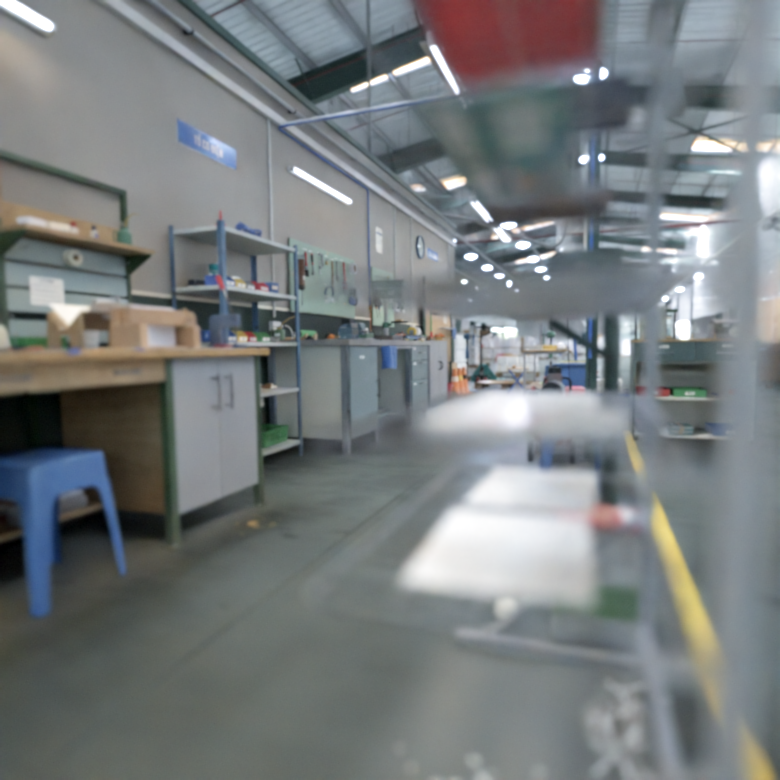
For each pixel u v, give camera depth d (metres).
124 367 2.050
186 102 3.595
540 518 1.005
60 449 2.017
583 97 0.607
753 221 0.475
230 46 4.015
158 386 2.313
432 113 0.662
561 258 2.011
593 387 3.881
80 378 1.875
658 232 1.274
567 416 0.731
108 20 3.016
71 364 1.842
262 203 4.428
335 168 5.584
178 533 2.322
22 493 1.732
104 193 3.008
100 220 2.986
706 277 0.516
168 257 3.465
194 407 2.411
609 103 1.102
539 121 0.690
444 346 7.976
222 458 2.598
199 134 3.712
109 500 1.990
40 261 2.621
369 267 6.439
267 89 4.353
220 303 3.338
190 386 2.386
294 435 4.461
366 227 6.430
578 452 0.621
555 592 0.703
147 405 2.341
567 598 0.686
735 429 0.492
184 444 2.356
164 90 3.412
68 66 2.793
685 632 0.607
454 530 0.946
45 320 2.696
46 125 2.686
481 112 0.653
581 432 0.647
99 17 2.962
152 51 3.316
